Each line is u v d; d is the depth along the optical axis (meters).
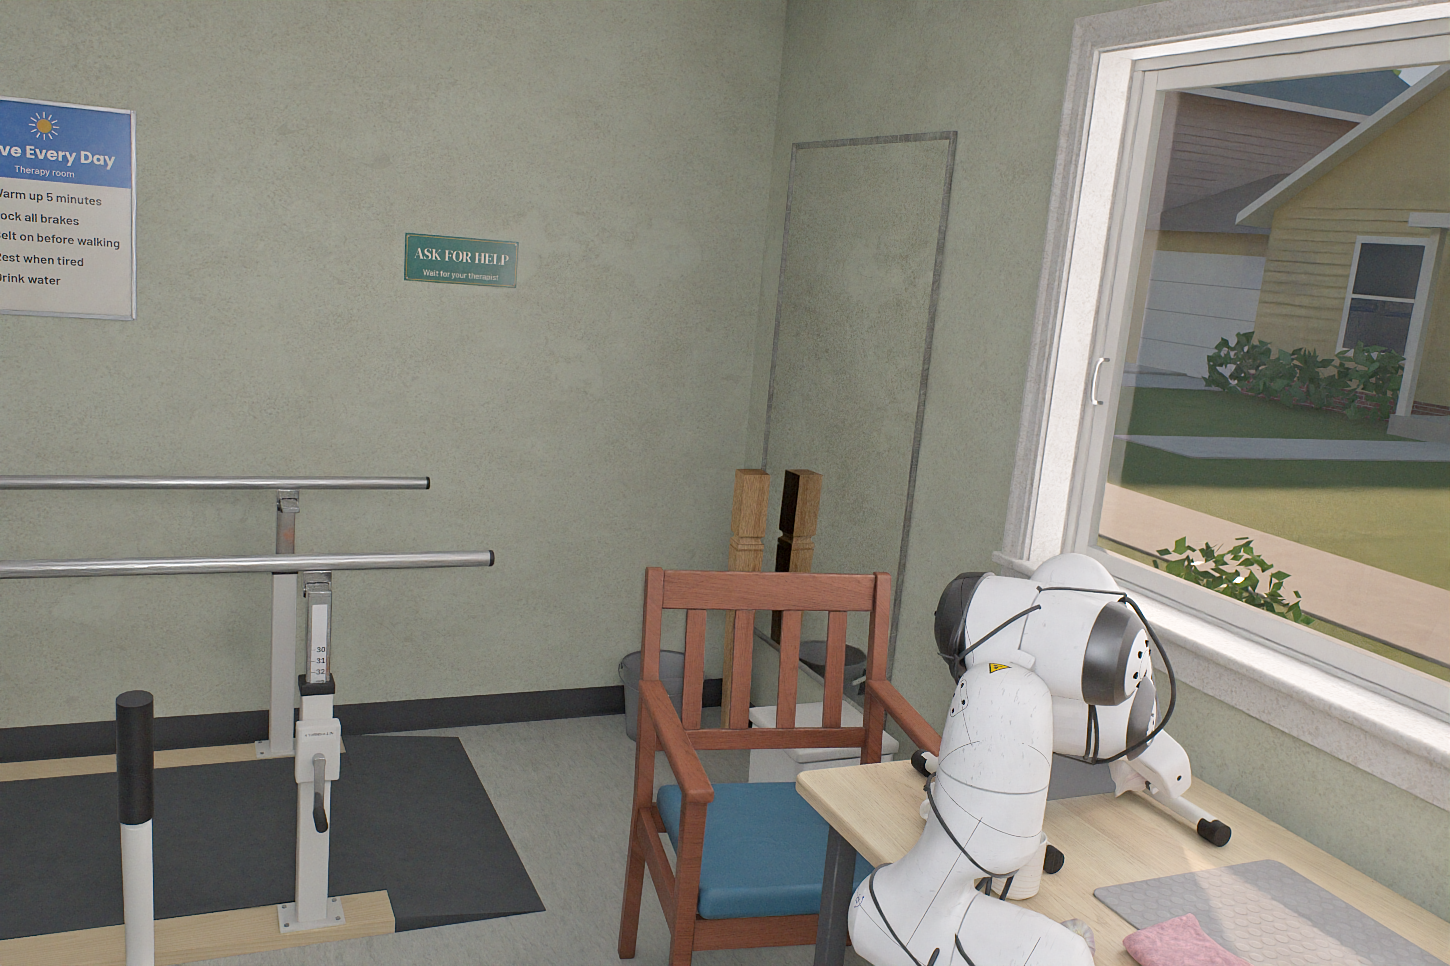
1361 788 2.015
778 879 2.311
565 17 3.665
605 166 3.809
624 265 3.902
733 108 3.936
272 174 3.436
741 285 4.078
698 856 2.226
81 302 3.311
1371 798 1.998
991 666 1.205
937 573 3.143
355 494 3.716
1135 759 1.727
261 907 2.818
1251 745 2.222
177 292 3.403
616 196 3.843
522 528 3.953
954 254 3.078
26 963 2.541
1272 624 2.306
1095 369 2.702
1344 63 2.166
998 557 2.852
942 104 3.127
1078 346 2.730
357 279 3.586
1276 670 2.167
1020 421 2.797
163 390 3.442
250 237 3.447
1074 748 1.581
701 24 3.835
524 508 3.941
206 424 3.506
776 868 2.351
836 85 3.633
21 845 2.979
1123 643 1.191
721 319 4.075
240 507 3.591
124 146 3.273
